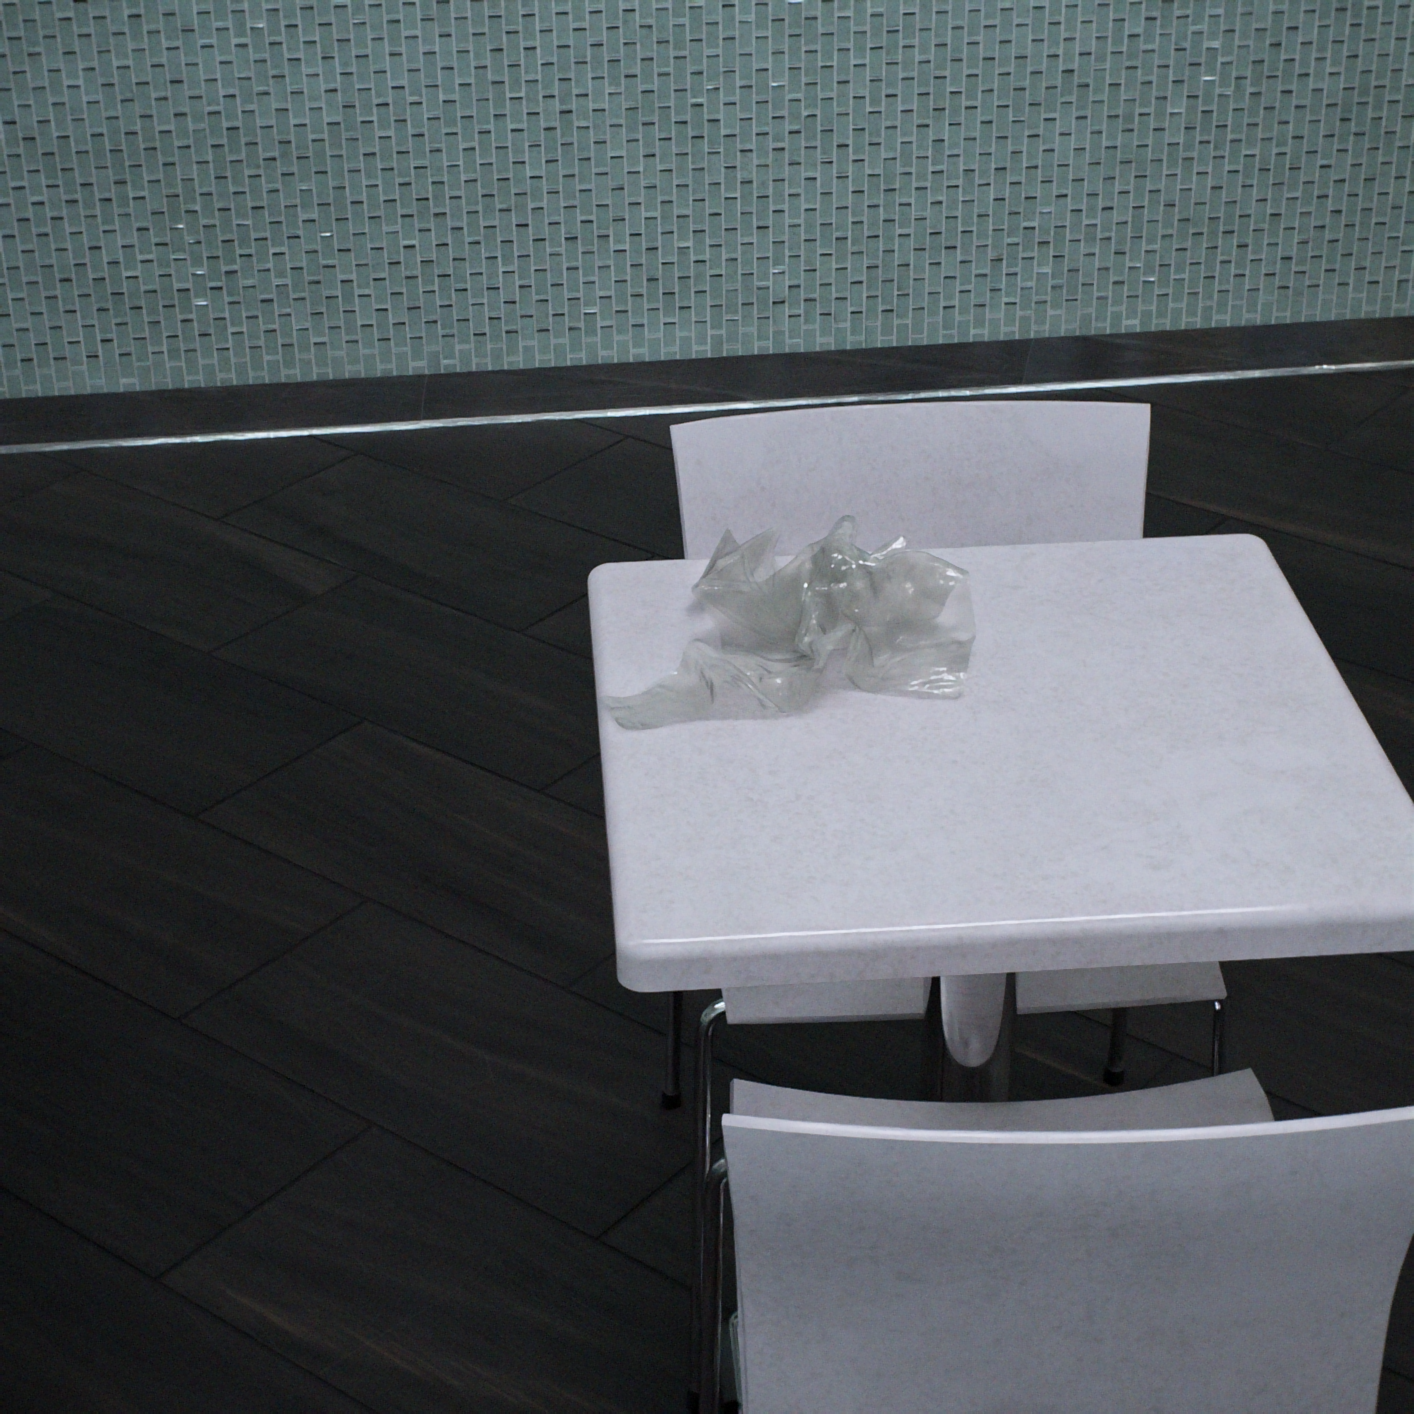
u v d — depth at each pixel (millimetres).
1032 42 4282
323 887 3288
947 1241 1688
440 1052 3000
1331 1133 1622
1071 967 1857
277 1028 3042
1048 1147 1612
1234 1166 1634
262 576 4008
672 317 4433
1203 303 4534
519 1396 2539
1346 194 4470
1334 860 1903
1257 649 2170
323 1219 2760
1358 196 4474
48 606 3934
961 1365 1769
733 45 4228
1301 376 4602
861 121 4311
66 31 4096
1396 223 4505
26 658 3799
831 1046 3000
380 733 3606
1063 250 4458
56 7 4077
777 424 2532
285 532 4135
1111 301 4512
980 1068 2210
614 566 2312
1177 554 2317
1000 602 2245
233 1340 2609
